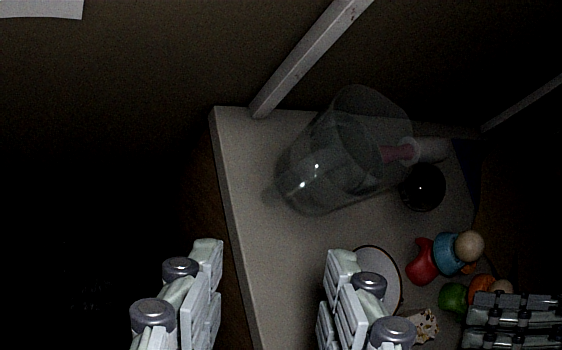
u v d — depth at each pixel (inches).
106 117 17.32
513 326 10.85
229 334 18.94
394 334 3.79
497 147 32.73
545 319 9.97
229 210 17.18
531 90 26.55
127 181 25.97
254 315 15.26
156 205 33.07
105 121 17.64
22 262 38.16
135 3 11.12
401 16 14.89
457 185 26.39
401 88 21.71
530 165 36.37
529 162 36.53
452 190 25.76
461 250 17.45
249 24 13.72
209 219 20.72
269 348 14.73
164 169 25.48
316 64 17.44
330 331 5.64
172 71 15.37
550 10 15.13
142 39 12.94
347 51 16.87
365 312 4.58
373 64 18.44
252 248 16.44
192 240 23.76
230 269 18.34
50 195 24.88
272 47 15.46
